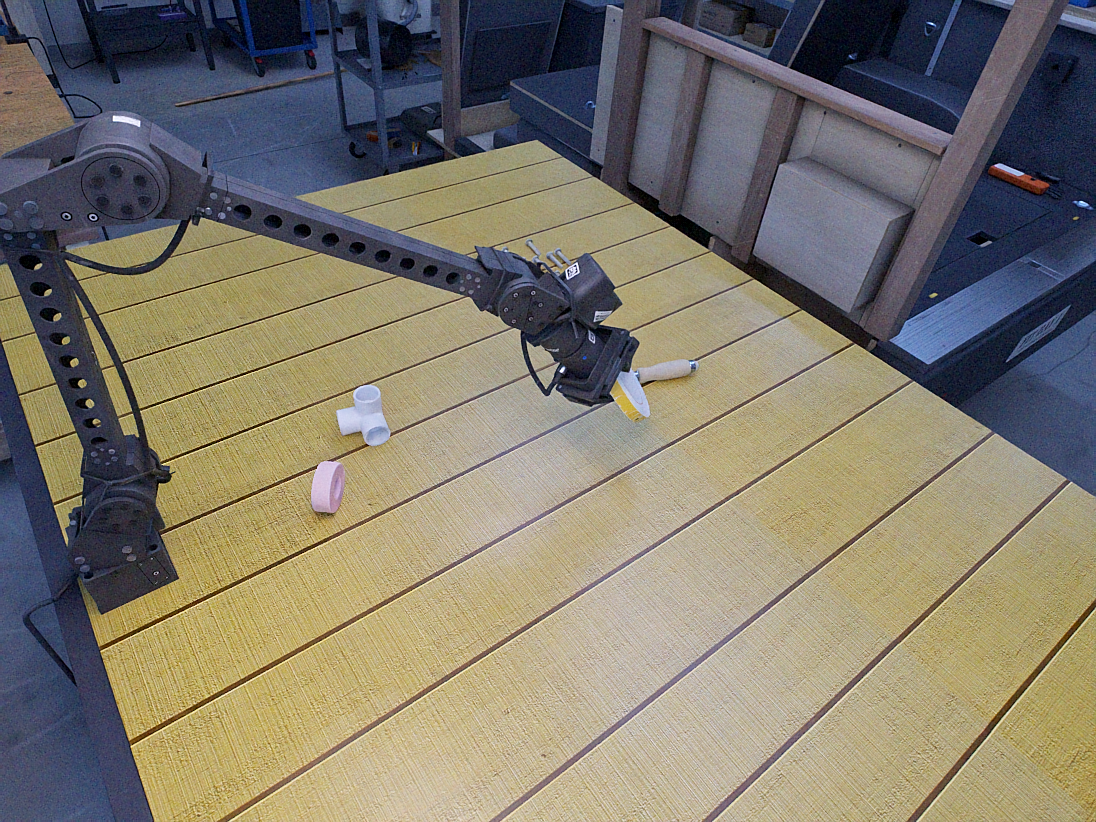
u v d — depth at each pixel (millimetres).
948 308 1833
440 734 788
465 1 2739
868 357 1354
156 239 1464
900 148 1539
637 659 870
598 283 826
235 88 4209
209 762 749
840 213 1598
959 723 842
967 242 2104
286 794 732
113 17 4121
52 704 1583
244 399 1145
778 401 1241
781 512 1058
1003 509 1096
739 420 1198
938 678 882
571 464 1096
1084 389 2704
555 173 1826
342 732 781
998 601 972
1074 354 2868
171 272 1384
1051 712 860
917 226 1530
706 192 2029
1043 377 2740
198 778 737
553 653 867
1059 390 2688
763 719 827
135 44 4492
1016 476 1150
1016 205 2315
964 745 823
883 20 2683
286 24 4330
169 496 995
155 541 864
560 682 841
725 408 1217
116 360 676
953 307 1839
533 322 824
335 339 1273
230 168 3478
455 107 2952
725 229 2022
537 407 1183
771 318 1424
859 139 1606
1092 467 2394
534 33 3016
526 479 1067
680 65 1938
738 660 879
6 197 541
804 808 760
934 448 1184
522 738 791
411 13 4726
